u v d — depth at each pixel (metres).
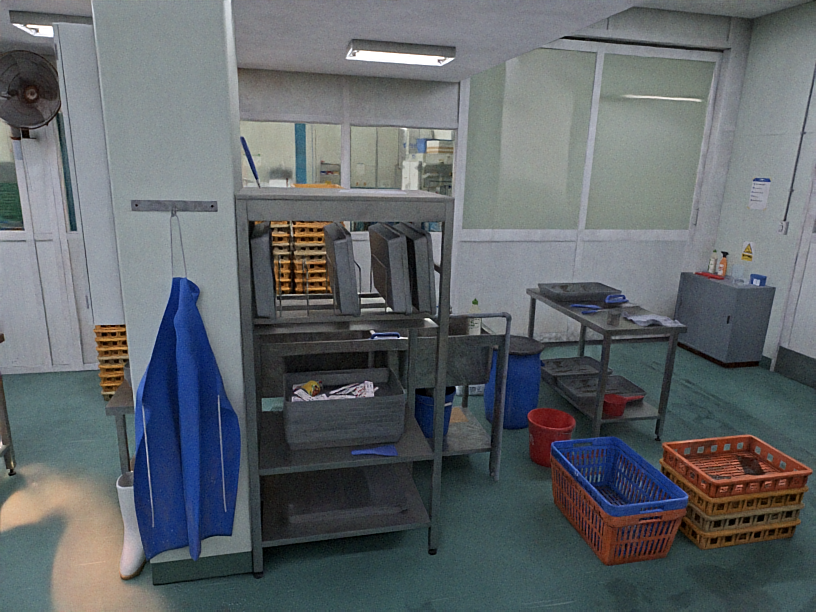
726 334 5.291
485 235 5.458
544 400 4.478
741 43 5.442
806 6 4.853
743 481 2.678
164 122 1.975
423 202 2.219
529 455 3.618
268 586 2.444
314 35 3.236
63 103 1.910
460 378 3.233
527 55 5.119
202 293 2.154
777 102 5.156
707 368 5.325
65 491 3.085
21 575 2.467
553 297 4.245
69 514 2.891
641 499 2.918
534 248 5.624
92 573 2.490
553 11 2.589
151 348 2.164
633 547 2.626
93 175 1.985
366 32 3.120
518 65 5.123
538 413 3.643
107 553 2.617
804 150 4.905
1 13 2.961
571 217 5.635
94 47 1.888
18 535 2.722
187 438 2.155
